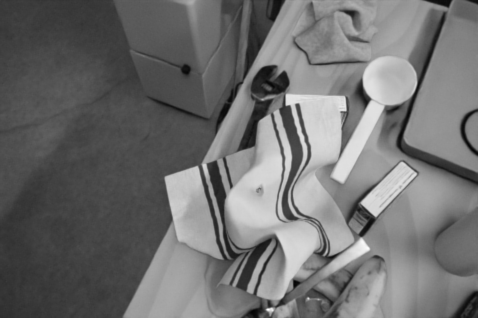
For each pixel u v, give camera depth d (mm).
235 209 496
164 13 1116
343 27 668
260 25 1774
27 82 1649
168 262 538
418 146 607
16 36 1752
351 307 430
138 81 1649
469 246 463
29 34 1757
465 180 586
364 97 648
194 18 1099
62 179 1466
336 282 473
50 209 1418
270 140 535
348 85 658
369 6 711
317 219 539
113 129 1554
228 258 513
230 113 636
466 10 698
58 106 1599
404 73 621
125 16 1196
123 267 1332
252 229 463
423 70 670
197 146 1521
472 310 475
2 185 1457
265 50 689
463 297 518
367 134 589
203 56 1247
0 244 1366
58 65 1685
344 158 587
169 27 1158
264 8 1816
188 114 1581
